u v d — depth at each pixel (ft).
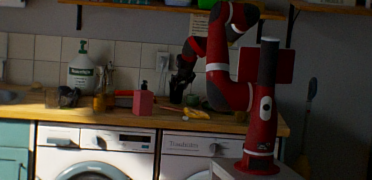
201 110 14.723
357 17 16.115
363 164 16.716
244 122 14.590
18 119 14.216
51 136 14.301
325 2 15.250
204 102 15.251
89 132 14.312
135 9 15.919
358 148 16.645
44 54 15.995
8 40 15.915
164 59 15.888
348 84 16.374
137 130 14.345
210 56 12.702
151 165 14.486
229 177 12.385
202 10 15.085
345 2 15.284
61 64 16.046
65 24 15.925
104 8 15.892
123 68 16.108
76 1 14.964
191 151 14.450
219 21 12.774
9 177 14.373
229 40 13.777
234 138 14.445
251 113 12.718
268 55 12.319
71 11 15.880
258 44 16.146
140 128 14.346
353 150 16.649
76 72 15.489
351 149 16.643
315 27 16.122
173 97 15.547
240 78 12.502
